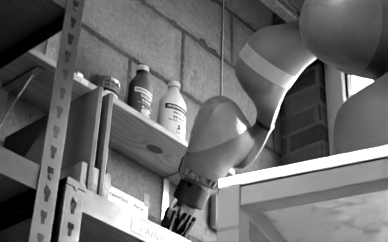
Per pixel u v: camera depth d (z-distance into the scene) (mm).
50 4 1478
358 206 1086
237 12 2809
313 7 1309
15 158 1229
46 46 2028
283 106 2791
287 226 1145
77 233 1267
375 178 968
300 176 1015
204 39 2591
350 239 1173
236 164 1857
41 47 2016
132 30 2322
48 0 1469
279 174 1029
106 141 1425
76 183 1302
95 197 1328
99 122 1459
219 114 1807
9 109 1811
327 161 1007
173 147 2059
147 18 2397
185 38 2512
